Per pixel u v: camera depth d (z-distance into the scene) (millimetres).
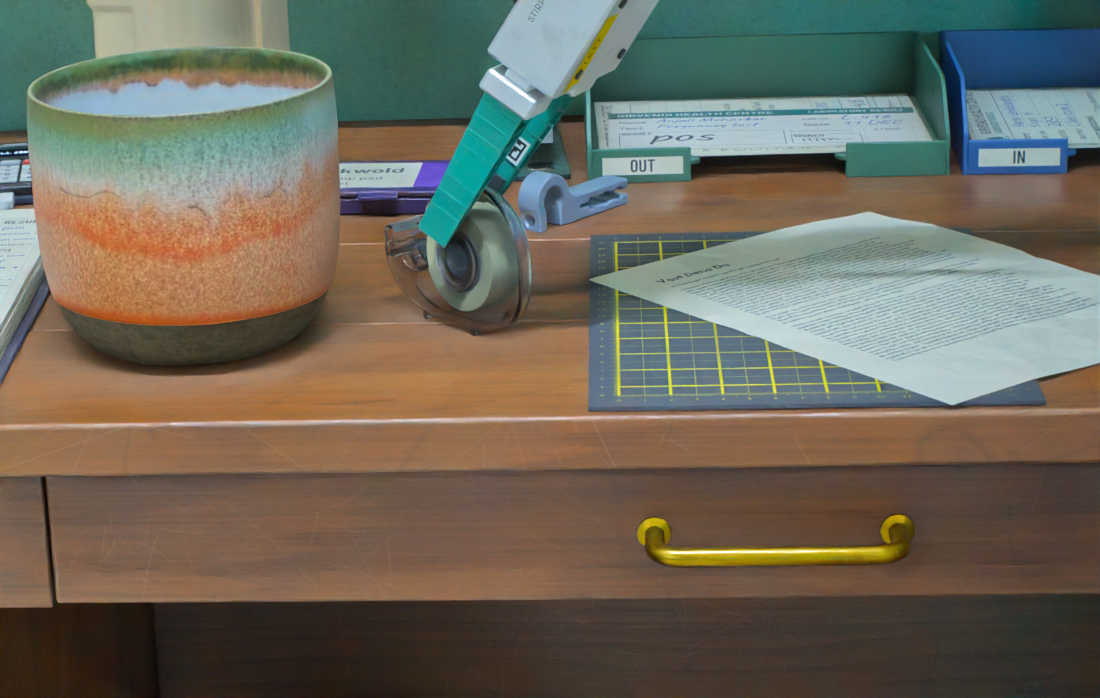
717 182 1764
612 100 1920
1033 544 1392
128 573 1450
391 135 1921
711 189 1750
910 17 1918
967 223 1651
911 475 1386
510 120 1429
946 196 1708
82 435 1407
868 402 1364
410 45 1963
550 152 1832
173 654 2092
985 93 1873
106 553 1448
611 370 1429
